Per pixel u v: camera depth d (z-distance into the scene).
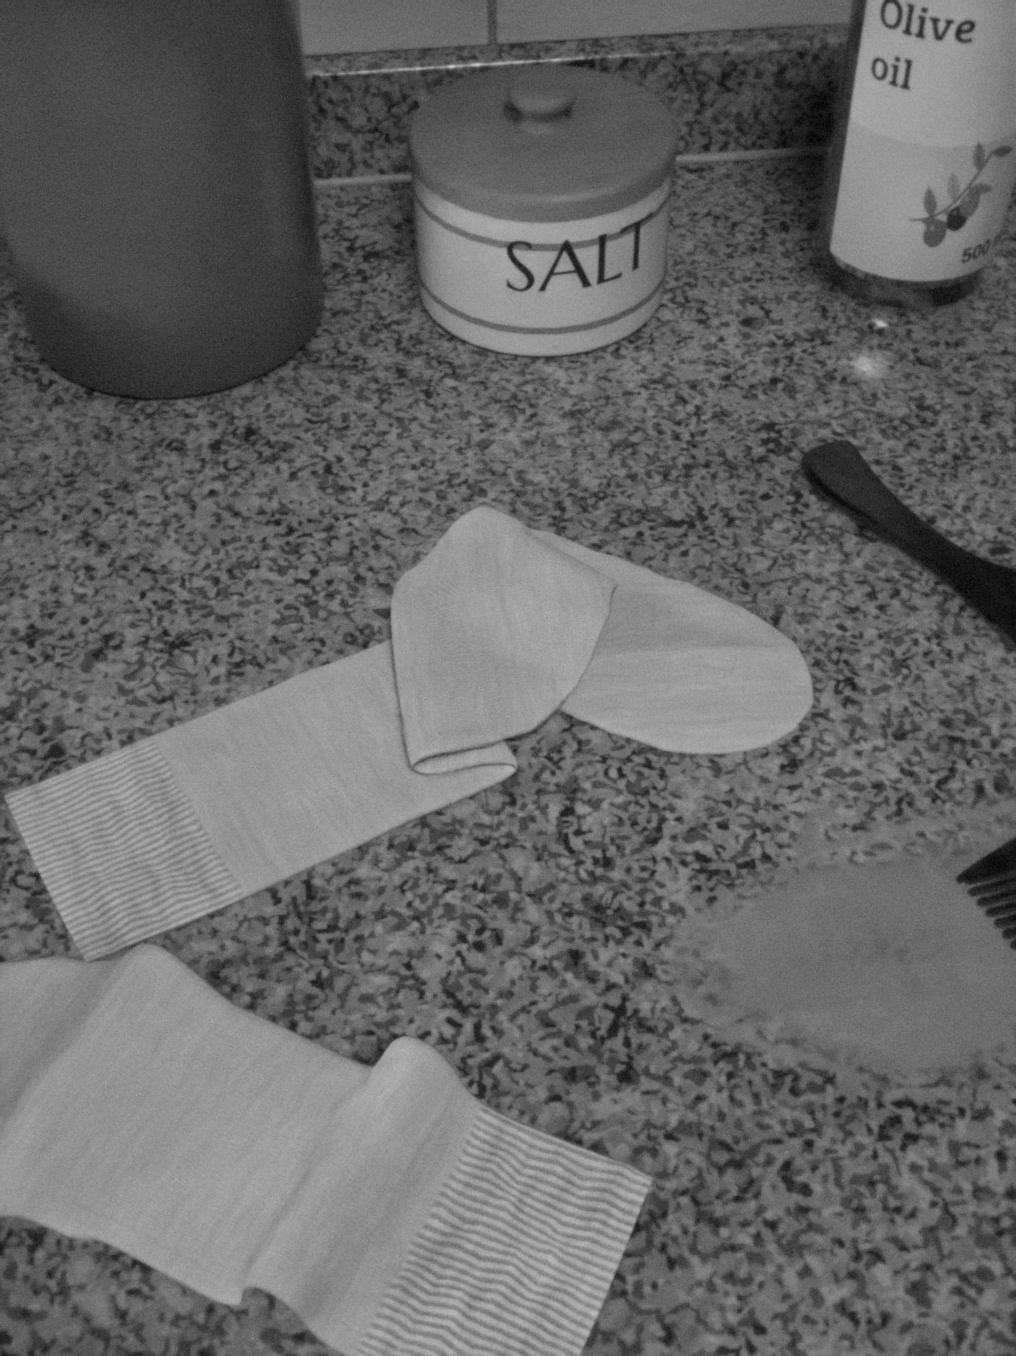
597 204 0.579
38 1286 0.384
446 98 0.621
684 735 0.494
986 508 0.565
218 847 0.467
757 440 0.591
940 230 0.605
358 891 0.459
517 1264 0.384
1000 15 0.548
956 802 0.478
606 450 0.588
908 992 0.434
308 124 0.588
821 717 0.501
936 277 0.619
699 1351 0.372
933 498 0.569
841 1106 0.413
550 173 0.583
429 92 0.686
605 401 0.607
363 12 0.673
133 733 0.499
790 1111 0.412
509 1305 0.377
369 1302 0.377
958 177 0.590
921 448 0.587
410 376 0.618
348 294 0.655
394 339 0.634
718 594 0.538
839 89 0.706
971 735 0.496
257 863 0.463
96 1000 0.420
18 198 0.562
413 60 0.681
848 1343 0.373
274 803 0.478
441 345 0.631
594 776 0.486
